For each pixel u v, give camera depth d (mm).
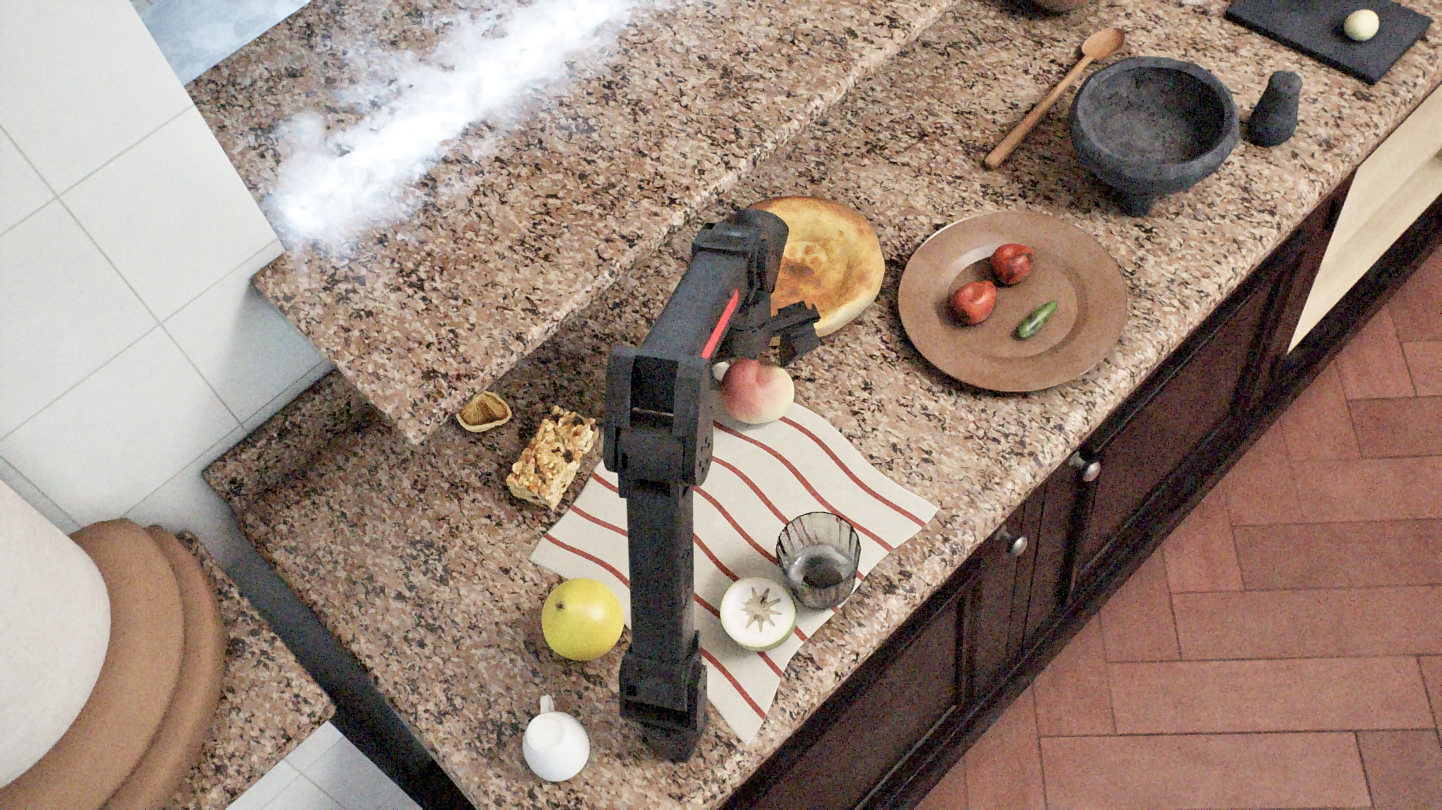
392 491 1612
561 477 1558
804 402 1604
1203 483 2370
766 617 1414
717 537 1518
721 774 1374
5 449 1359
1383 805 2119
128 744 1367
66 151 1221
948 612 1762
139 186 1295
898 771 2040
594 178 1465
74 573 1370
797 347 1507
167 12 2171
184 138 1300
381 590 1540
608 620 1408
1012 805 2193
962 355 1594
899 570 1469
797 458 1563
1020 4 1924
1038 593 2055
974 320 1607
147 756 1396
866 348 1635
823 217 1701
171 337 1426
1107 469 1920
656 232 1413
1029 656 2222
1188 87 1680
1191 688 2259
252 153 1558
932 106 1838
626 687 1309
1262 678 2253
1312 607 2308
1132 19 1879
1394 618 2279
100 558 1461
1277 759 2178
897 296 1671
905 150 1801
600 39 1586
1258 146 1726
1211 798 2159
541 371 1680
